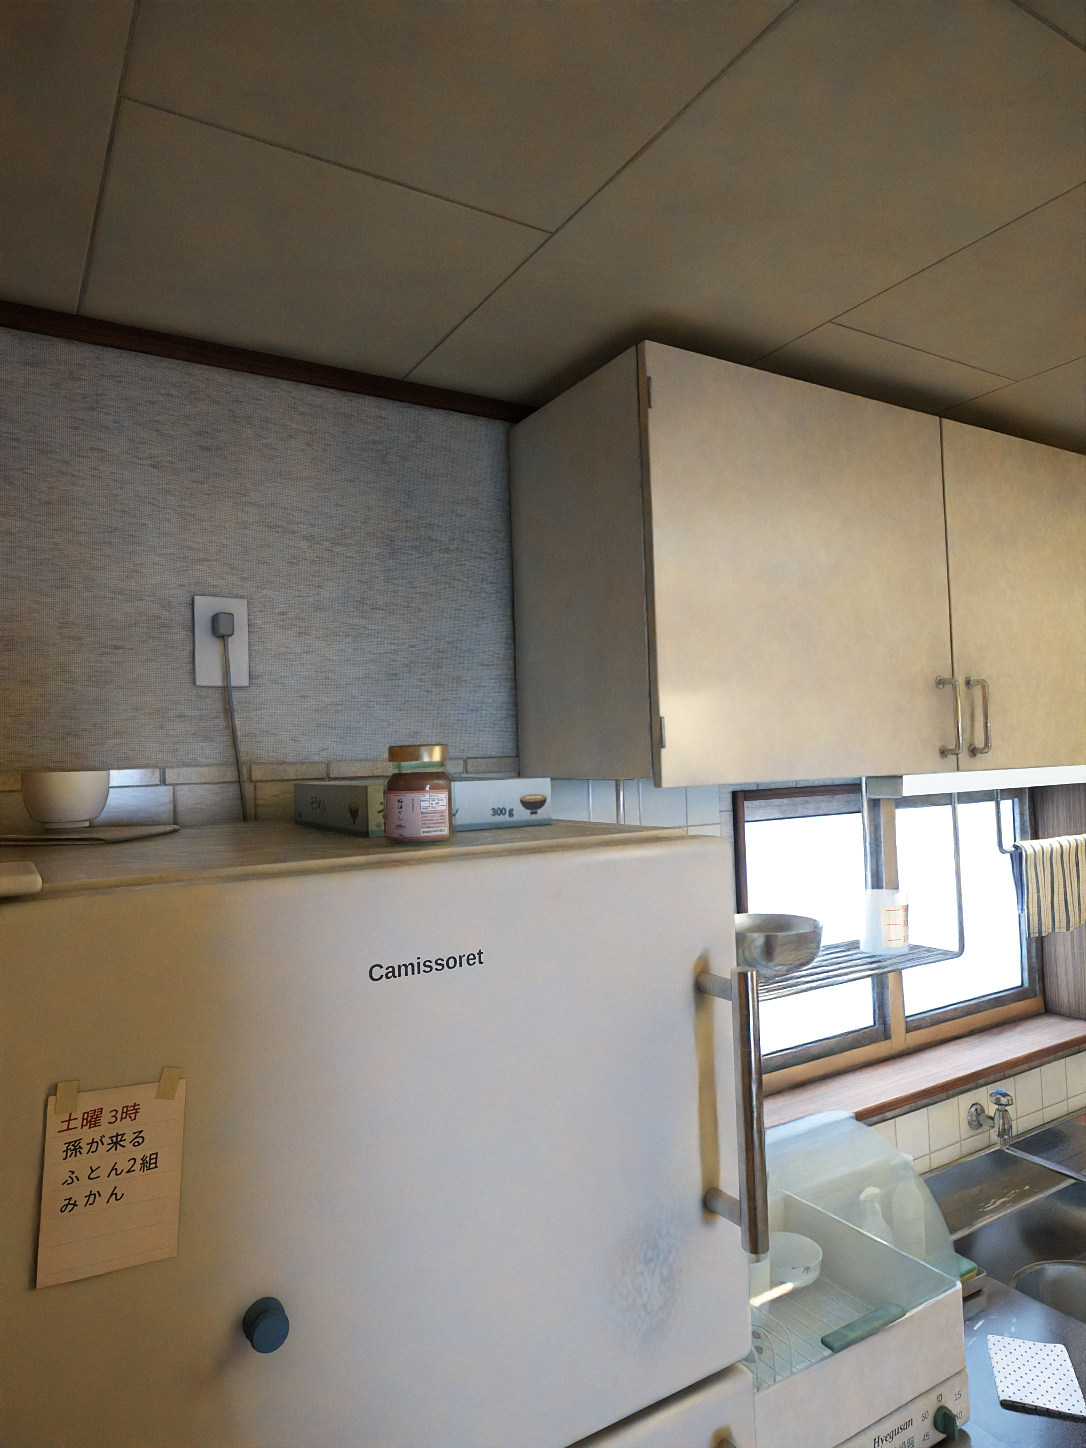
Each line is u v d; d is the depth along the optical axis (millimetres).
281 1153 623
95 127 851
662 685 1209
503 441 1540
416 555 1446
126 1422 566
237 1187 607
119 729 1211
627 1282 764
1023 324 1313
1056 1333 1579
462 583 1486
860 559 1425
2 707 1143
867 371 1459
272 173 925
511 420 1540
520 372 1420
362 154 901
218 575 1287
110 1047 572
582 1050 752
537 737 1467
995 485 1622
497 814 984
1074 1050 2319
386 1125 662
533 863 739
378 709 1400
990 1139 2111
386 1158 661
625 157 919
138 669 1227
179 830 1129
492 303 1203
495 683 1508
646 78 812
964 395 1572
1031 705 1644
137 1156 576
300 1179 629
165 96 815
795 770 1328
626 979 779
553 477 1420
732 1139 830
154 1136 582
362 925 661
